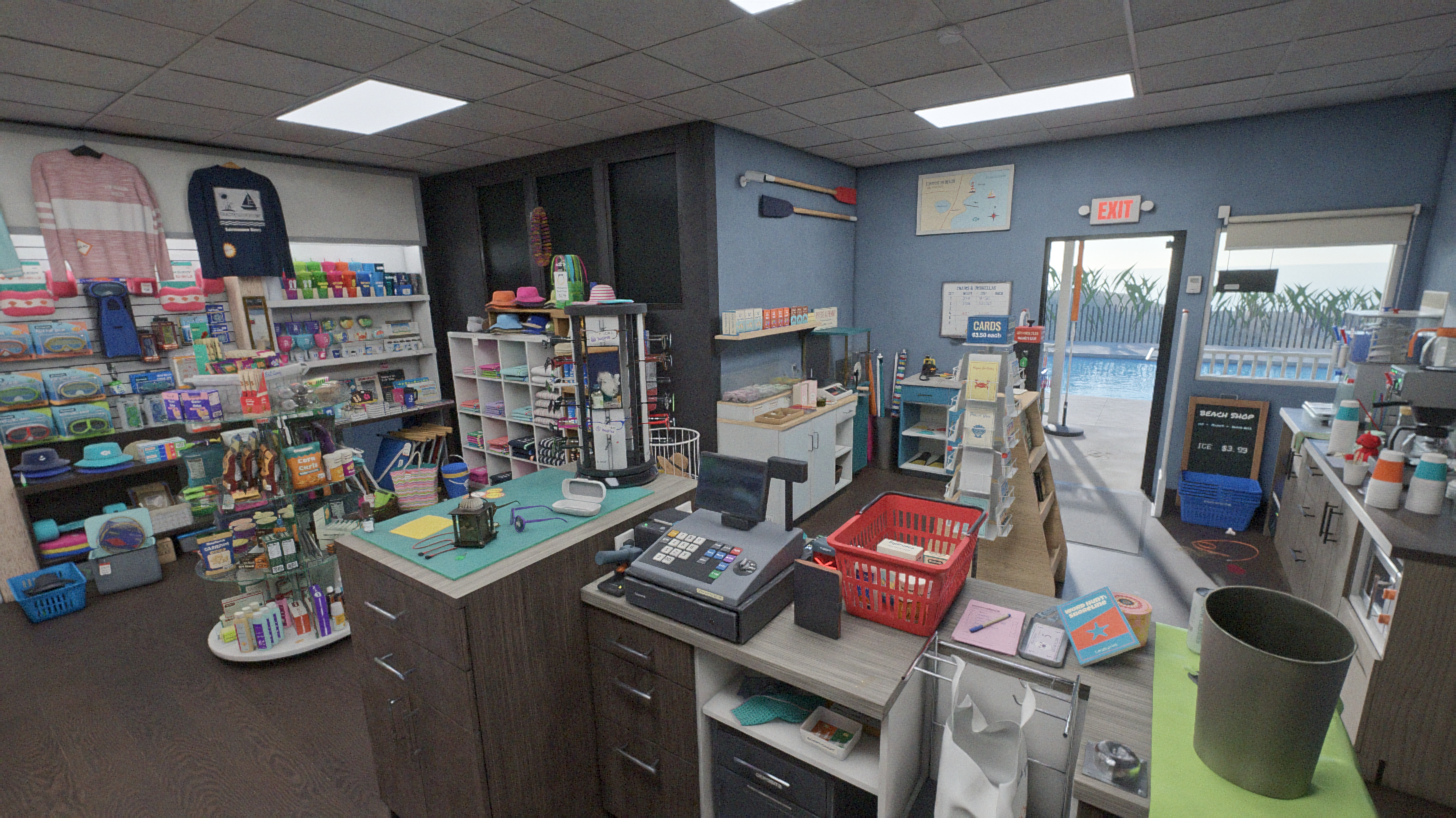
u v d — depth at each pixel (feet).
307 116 12.023
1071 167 16.142
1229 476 14.874
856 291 20.195
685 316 14.351
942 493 17.167
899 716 4.731
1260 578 12.075
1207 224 14.796
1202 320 15.206
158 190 13.507
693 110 12.402
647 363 14.482
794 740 5.251
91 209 12.506
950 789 4.284
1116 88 11.530
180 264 14.376
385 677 6.201
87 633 11.182
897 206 18.904
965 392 9.952
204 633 11.084
